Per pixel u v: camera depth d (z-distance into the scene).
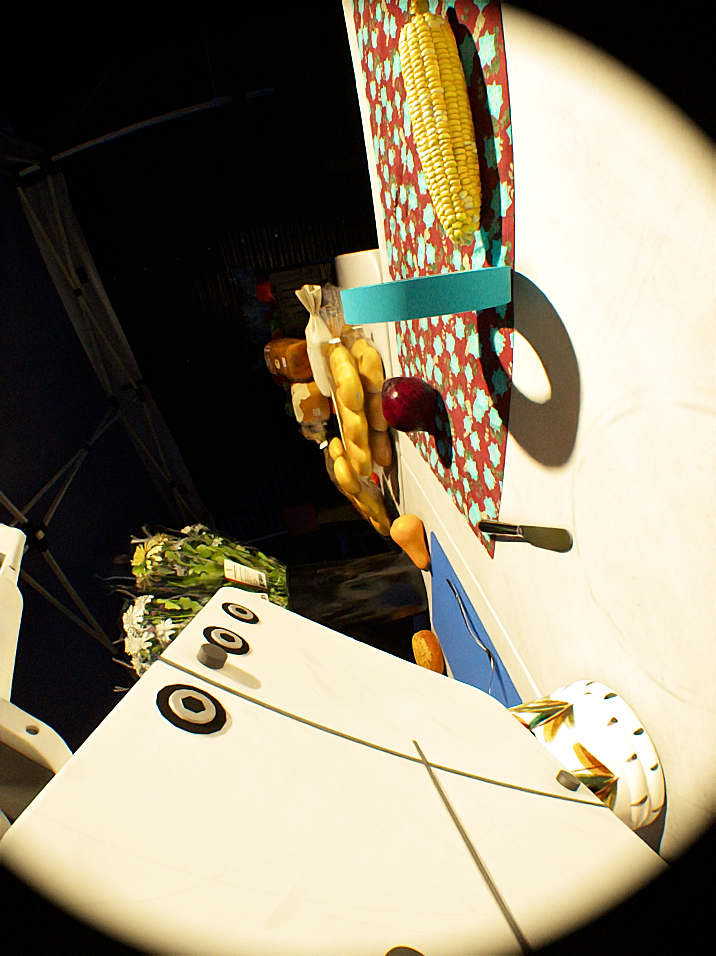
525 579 0.348
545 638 0.326
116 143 1.836
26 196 1.649
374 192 0.523
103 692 1.765
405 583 0.839
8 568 0.059
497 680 0.468
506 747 0.062
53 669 1.635
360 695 0.061
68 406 2.068
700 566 0.151
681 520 0.160
